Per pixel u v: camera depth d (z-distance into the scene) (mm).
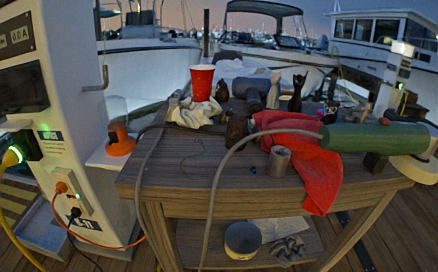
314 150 306
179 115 391
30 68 303
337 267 627
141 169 276
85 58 440
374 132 239
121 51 1711
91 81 484
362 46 3713
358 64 3749
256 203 280
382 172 284
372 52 3397
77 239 693
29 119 365
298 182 275
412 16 2171
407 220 756
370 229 767
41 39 280
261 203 281
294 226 679
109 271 618
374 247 670
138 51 1929
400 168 278
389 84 1745
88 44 442
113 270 626
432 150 238
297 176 288
